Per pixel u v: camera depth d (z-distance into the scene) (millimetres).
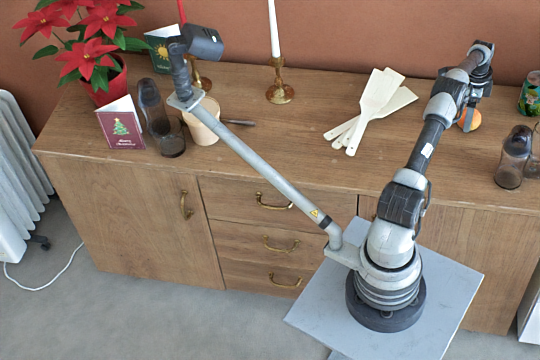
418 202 1225
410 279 1317
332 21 1843
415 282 1326
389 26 1813
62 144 1860
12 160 2393
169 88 1972
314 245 1916
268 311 2356
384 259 1274
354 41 1879
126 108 1775
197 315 2370
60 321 2403
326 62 1963
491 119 1780
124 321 2380
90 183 1928
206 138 1784
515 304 1919
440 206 1650
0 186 2371
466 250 1769
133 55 2086
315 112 1854
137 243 2141
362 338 1413
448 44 1815
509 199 1607
